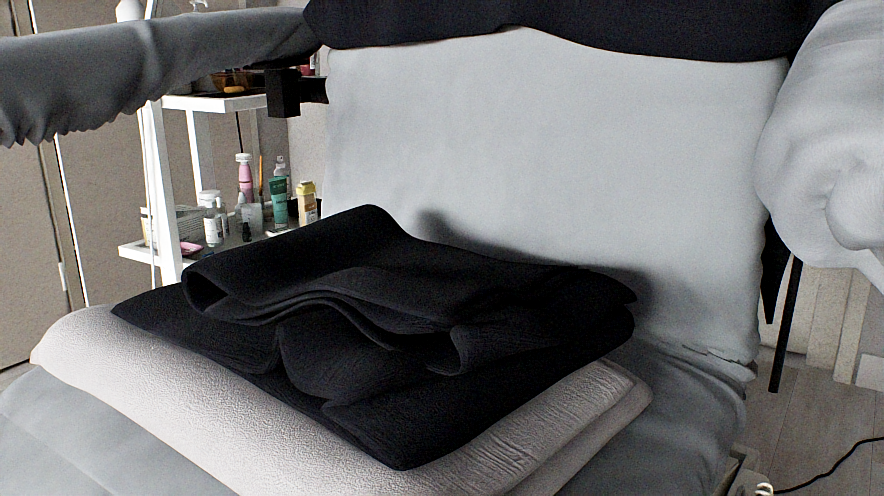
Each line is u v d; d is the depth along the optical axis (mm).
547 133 734
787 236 241
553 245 753
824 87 238
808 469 1522
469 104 787
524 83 740
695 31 622
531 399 532
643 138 675
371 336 493
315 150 2763
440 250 710
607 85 686
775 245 727
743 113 634
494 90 764
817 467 1528
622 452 560
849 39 315
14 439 578
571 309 553
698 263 675
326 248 673
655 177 677
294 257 637
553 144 732
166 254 1497
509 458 463
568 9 682
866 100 219
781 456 1568
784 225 239
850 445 1606
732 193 651
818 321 1932
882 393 1828
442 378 475
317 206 1911
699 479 575
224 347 542
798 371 1947
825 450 1588
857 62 261
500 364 496
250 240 1682
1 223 1915
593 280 619
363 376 451
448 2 765
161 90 831
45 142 1995
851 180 214
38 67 694
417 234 869
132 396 527
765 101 628
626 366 670
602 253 722
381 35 827
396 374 451
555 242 751
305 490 412
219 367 542
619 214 702
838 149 217
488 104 772
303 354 499
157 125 1404
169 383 517
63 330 621
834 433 1653
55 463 537
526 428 497
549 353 521
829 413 1738
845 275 1862
